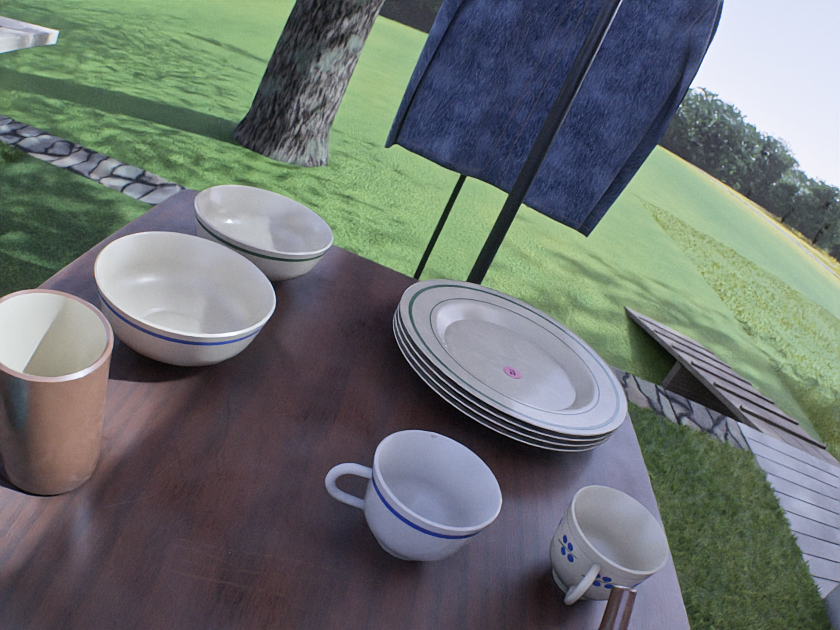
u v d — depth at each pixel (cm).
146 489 33.7
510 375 60.0
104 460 33.8
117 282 45.6
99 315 30.8
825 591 178.1
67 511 29.3
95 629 24.2
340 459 43.9
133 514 31.7
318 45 452.4
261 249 53.8
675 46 97.7
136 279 47.8
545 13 100.9
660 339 447.0
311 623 30.9
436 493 41.7
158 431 38.2
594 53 80.2
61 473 28.9
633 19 98.3
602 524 44.0
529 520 46.2
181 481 35.6
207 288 51.4
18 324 29.7
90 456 30.7
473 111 106.1
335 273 68.9
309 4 439.0
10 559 24.6
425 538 34.1
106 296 38.4
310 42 452.3
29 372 32.0
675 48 97.8
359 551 37.1
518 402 53.2
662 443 226.1
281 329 55.0
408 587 36.0
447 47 100.9
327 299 63.2
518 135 112.7
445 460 41.1
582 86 105.5
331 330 58.4
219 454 39.1
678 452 225.1
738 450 249.1
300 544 35.6
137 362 42.8
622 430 65.0
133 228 58.7
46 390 25.3
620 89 101.6
